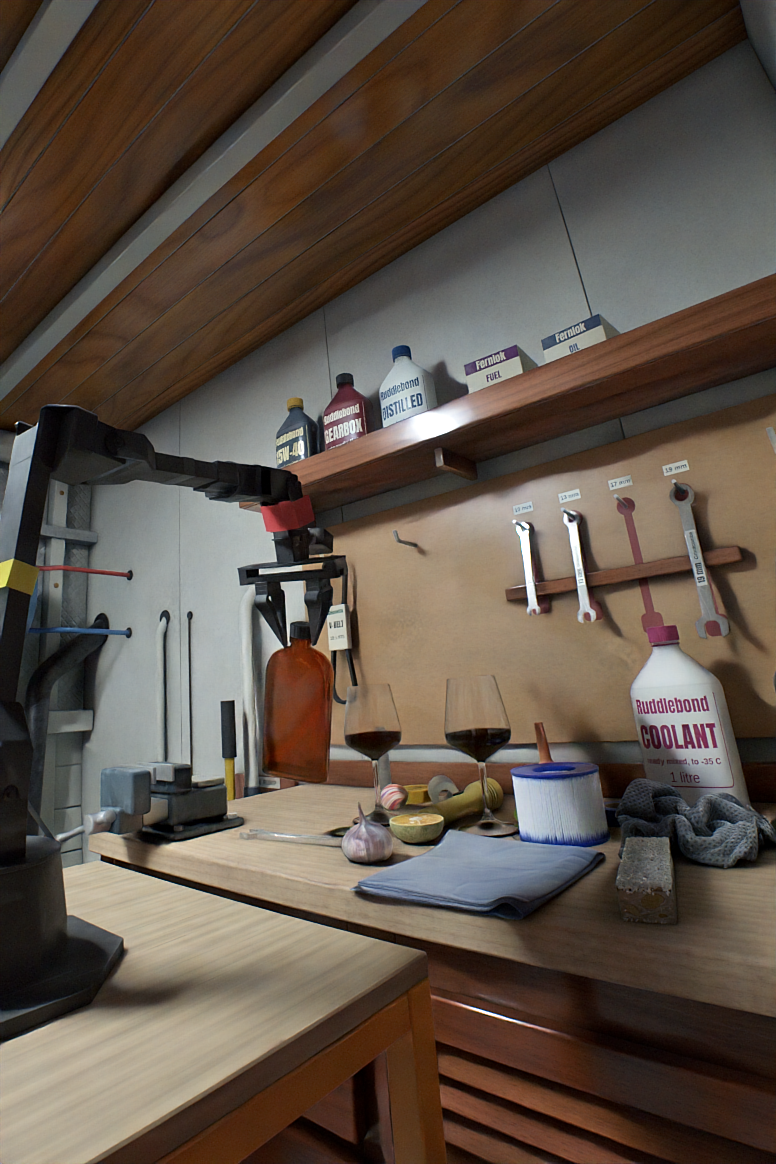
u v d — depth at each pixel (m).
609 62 1.014
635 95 1.079
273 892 0.662
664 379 0.888
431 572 1.202
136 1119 0.257
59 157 1.095
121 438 0.583
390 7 0.855
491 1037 0.473
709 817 0.628
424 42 0.960
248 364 1.776
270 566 0.814
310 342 1.610
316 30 0.928
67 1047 0.316
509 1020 0.468
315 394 1.556
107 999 0.369
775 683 0.696
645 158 1.074
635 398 0.947
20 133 1.038
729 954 0.385
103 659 2.002
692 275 0.981
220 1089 0.280
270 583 0.840
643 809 0.655
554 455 1.091
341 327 1.541
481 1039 0.478
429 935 0.529
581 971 0.441
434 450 1.101
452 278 1.330
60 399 1.908
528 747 1.012
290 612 1.462
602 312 1.079
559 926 0.461
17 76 0.892
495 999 0.497
